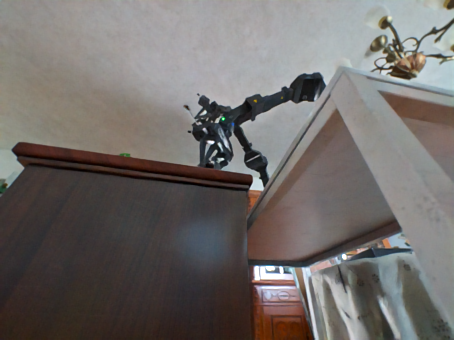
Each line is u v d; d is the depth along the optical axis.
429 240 0.118
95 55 1.804
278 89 2.085
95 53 1.790
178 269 0.325
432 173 0.134
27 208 0.324
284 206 0.499
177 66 1.887
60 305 0.265
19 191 0.336
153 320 0.279
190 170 0.425
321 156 0.339
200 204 0.404
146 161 0.412
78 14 1.556
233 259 0.355
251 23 1.607
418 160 0.140
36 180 0.354
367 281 0.757
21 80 1.997
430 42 1.725
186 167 0.427
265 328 1.761
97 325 0.262
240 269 0.348
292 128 2.529
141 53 1.791
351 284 0.779
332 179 0.398
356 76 0.216
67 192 0.355
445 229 0.111
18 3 1.499
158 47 1.751
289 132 2.585
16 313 0.251
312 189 0.430
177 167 0.422
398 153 0.144
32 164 0.369
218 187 0.439
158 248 0.336
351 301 0.758
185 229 0.366
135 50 1.771
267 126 2.501
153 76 1.966
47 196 0.342
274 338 1.730
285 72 1.937
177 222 0.371
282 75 1.962
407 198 0.134
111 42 1.718
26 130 2.544
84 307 0.270
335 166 0.362
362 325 0.689
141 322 0.275
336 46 1.749
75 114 2.341
